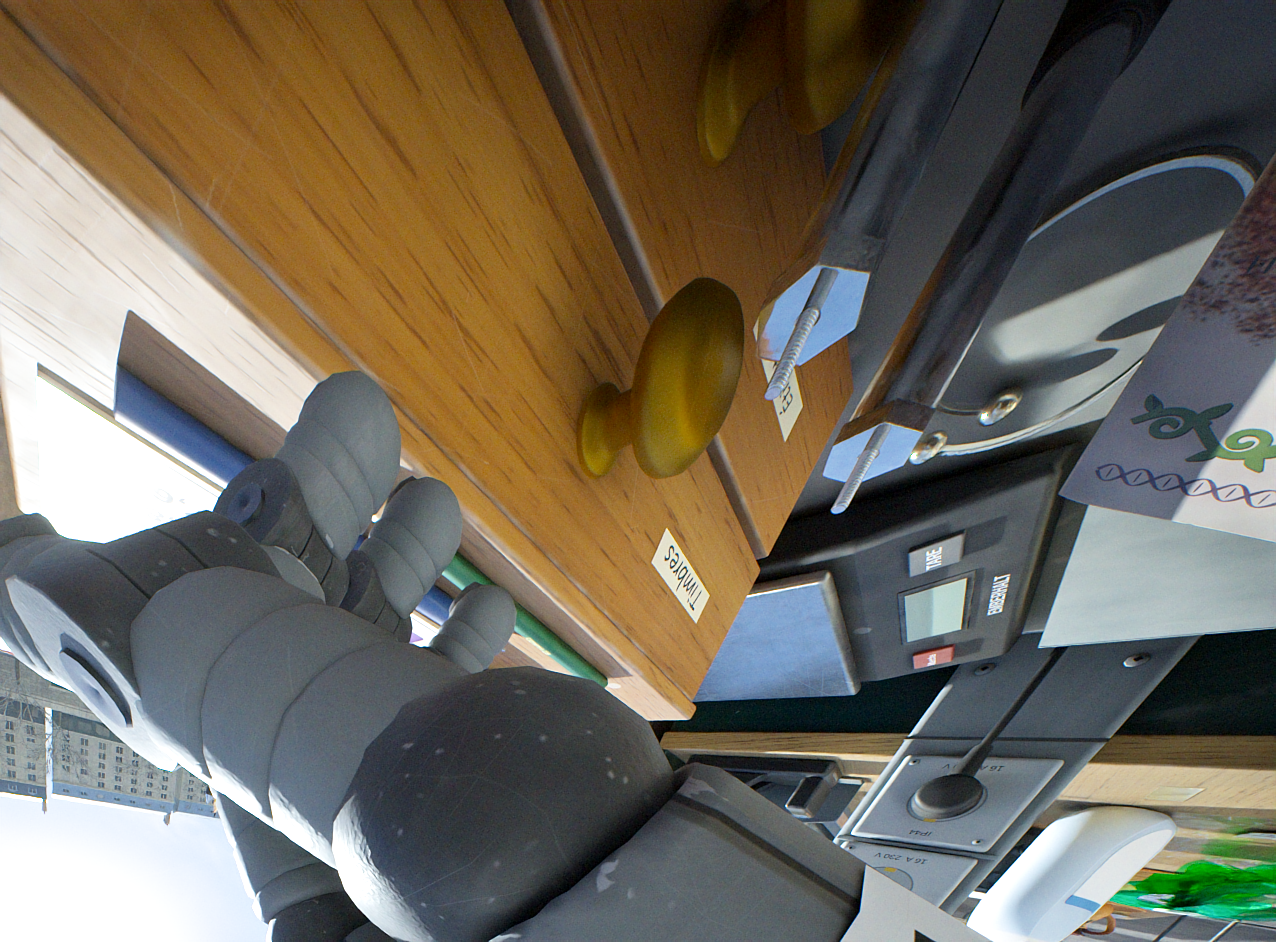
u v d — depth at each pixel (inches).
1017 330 5.97
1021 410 6.83
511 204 3.60
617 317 4.46
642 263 4.37
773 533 7.50
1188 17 3.82
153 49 2.45
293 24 2.65
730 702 20.59
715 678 14.65
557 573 5.45
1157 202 4.75
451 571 5.24
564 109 3.57
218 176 2.77
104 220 2.72
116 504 5.80
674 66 3.74
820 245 3.49
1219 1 3.73
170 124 2.59
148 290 3.07
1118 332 5.77
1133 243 5.05
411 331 3.64
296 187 2.96
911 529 8.25
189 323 3.23
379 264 3.35
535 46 3.32
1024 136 3.88
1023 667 13.33
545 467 4.80
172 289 3.03
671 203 4.23
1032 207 3.94
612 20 3.40
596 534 5.58
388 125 3.04
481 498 4.52
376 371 3.64
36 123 2.36
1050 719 12.97
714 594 7.43
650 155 3.95
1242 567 7.73
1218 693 11.99
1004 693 13.60
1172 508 4.70
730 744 20.30
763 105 4.25
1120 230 4.98
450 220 3.45
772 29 3.60
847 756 17.40
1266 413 3.74
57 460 5.16
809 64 3.47
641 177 3.99
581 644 6.73
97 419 4.34
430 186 3.30
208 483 4.94
